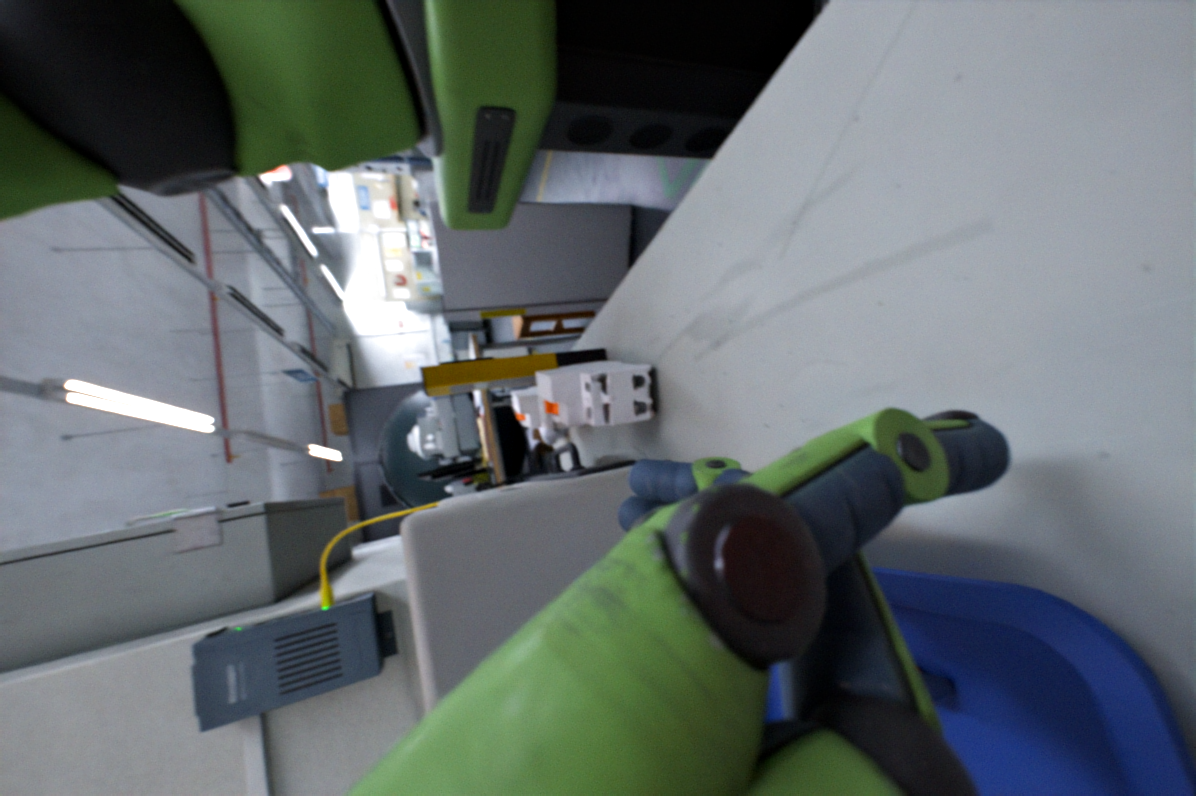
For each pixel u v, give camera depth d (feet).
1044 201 0.312
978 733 0.402
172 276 13.156
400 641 1.905
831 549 0.186
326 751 1.758
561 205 5.639
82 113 0.713
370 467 20.299
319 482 23.134
